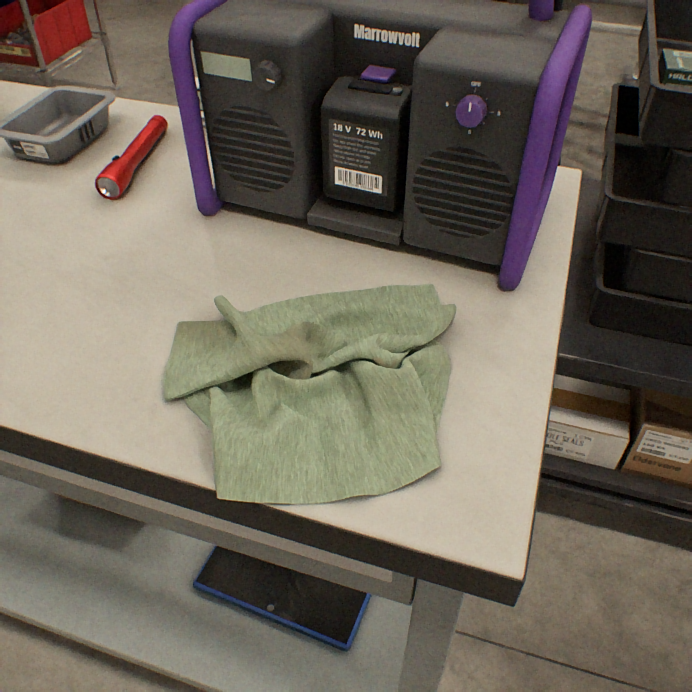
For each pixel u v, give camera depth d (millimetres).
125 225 701
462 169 574
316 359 554
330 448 485
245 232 692
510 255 592
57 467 526
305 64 580
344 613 1014
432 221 622
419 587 537
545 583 1358
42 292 622
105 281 634
